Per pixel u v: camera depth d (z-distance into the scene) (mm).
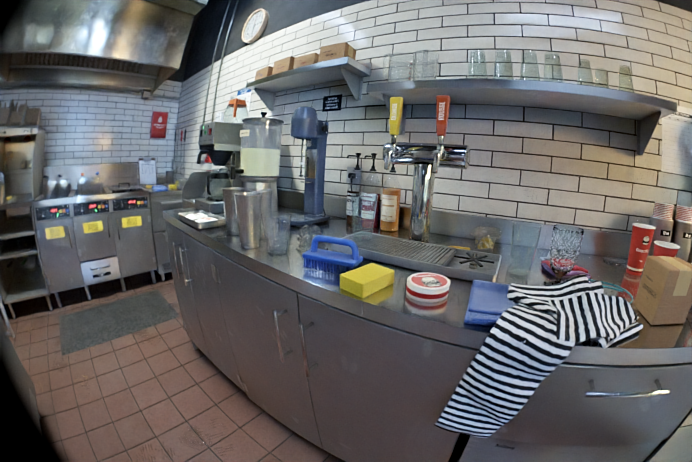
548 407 373
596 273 690
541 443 375
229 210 819
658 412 260
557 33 881
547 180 972
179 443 495
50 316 543
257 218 741
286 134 1512
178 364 968
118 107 1591
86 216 1050
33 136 624
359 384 552
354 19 1265
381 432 547
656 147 760
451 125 1112
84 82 1034
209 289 836
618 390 313
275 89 1452
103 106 1411
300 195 1459
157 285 1697
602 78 830
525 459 402
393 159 949
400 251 786
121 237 1375
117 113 1597
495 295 531
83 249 1008
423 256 757
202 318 927
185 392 802
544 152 968
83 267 990
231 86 1769
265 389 761
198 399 799
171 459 392
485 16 997
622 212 848
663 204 669
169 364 933
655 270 399
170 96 2185
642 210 808
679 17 585
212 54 1940
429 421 483
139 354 874
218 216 977
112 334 875
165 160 2284
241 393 955
